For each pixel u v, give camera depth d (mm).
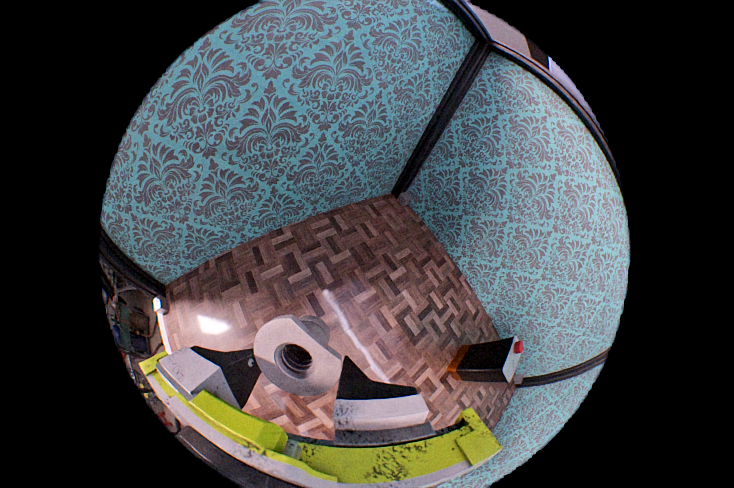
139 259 100
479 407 280
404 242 527
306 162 302
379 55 146
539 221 256
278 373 79
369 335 353
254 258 357
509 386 332
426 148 429
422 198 571
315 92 177
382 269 453
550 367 206
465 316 453
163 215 131
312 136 256
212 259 311
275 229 414
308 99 183
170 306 195
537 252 282
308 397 240
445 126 366
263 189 287
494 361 230
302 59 111
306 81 151
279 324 85
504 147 264
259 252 369
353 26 76
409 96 263
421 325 400
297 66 119
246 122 154
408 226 571
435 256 539
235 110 124
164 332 150
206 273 288
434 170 481
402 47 133
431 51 145
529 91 101
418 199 588
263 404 195
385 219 553
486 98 221
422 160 484
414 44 127
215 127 122
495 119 240
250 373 69
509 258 370
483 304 495
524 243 315
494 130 262
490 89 192
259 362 78
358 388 59
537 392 191
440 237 573
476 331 434
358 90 209
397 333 372
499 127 245
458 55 150
